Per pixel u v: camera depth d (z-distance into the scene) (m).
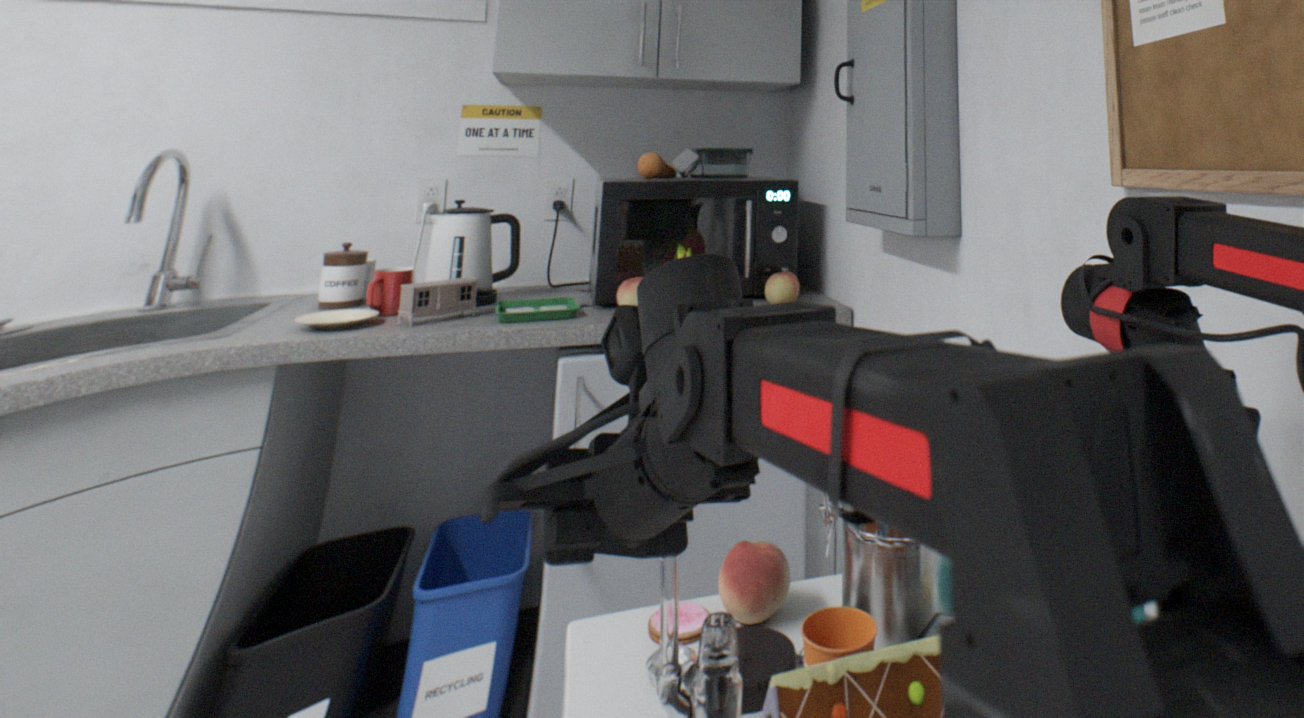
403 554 1.748
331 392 1.946
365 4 2.215
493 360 2.187
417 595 1.603
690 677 0.816
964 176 1.429
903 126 1.452
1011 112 1.292
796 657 0.819
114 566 1.464
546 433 2.200
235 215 2.048
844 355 0.278
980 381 0.196
